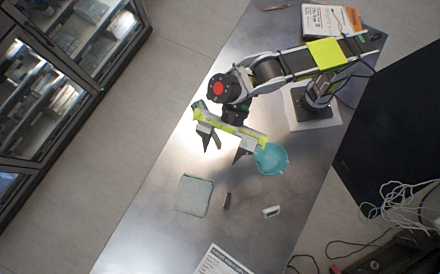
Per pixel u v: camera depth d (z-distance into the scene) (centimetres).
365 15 211.6
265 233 92.8
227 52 109.4
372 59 108.0
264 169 95.7
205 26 210.6
